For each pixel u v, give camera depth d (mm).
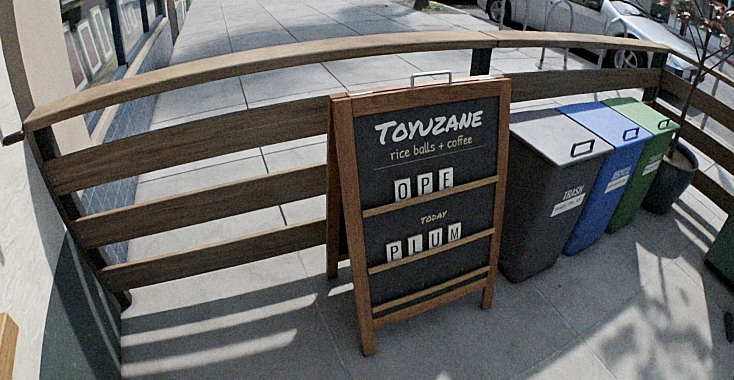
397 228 1140
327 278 1589
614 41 1686
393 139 1028
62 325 785
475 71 1492
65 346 755
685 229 1839
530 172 1315
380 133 1006
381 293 1210
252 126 1191
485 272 1389
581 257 1702
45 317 702
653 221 1915
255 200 1347
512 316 1436
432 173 1120
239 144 1204
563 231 1485
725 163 1738
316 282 1581
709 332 1203
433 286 1292
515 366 1239
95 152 976
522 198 1392
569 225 1481
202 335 1303
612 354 1226
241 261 1470
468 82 1059
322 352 1298
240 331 1343
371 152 1016
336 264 1523
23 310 598
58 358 686
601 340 1292
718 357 1073
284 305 1469
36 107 860
